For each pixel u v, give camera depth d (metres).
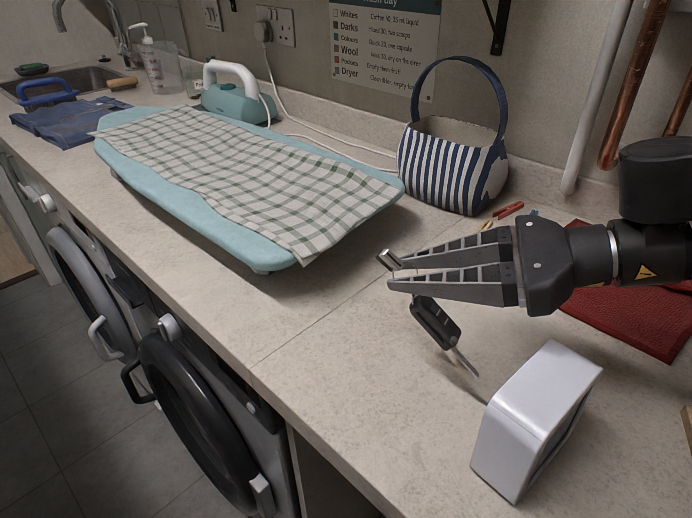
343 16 0.971
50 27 1.686
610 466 0.424
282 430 0.667
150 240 0.747
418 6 0.837
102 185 0.913
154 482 1.329
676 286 0.610
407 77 0.924
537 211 0.783
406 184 0.828
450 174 0.753
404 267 0.459
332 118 1.120
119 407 1.541
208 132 0.906
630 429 0.455
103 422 1.495
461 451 0.439
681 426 0.456
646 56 0.562
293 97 1.192
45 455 1.404
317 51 1.076
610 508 0.394
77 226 1.039
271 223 0.620
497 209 0.810
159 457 1.392
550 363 0.384
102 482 1.332
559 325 0.574
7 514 1.263
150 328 0.987
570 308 0.591
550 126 0.765
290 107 1.220
